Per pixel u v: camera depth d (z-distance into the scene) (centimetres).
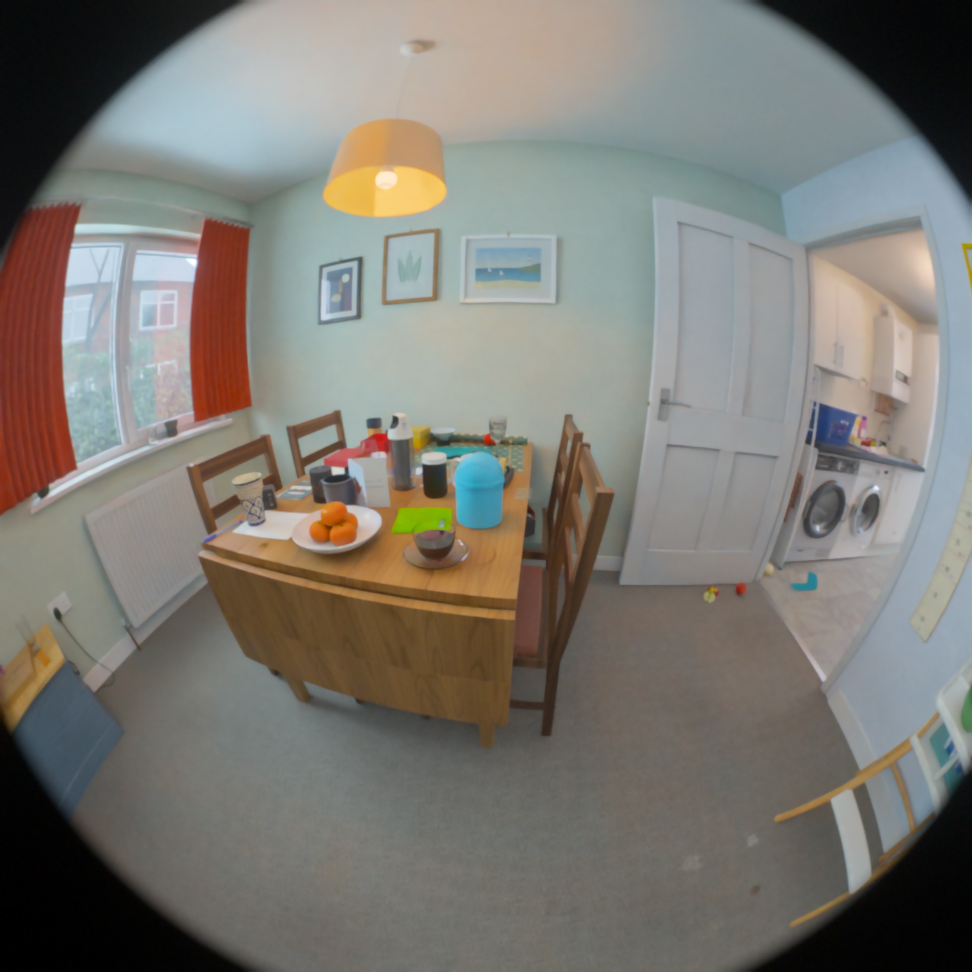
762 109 41.2
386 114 83.9
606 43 36.6
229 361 155.1
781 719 81.7
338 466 128.1
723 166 97.7
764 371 129.9
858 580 150.2
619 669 123.9
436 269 145.4
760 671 108.4
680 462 152.4
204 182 84.0
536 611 94.8
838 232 69.0
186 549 132.5
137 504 99.3
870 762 36.6
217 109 35.6
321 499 94.4
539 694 114.3
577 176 120.5
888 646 56.4
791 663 107.0
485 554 73.6
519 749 91.5
